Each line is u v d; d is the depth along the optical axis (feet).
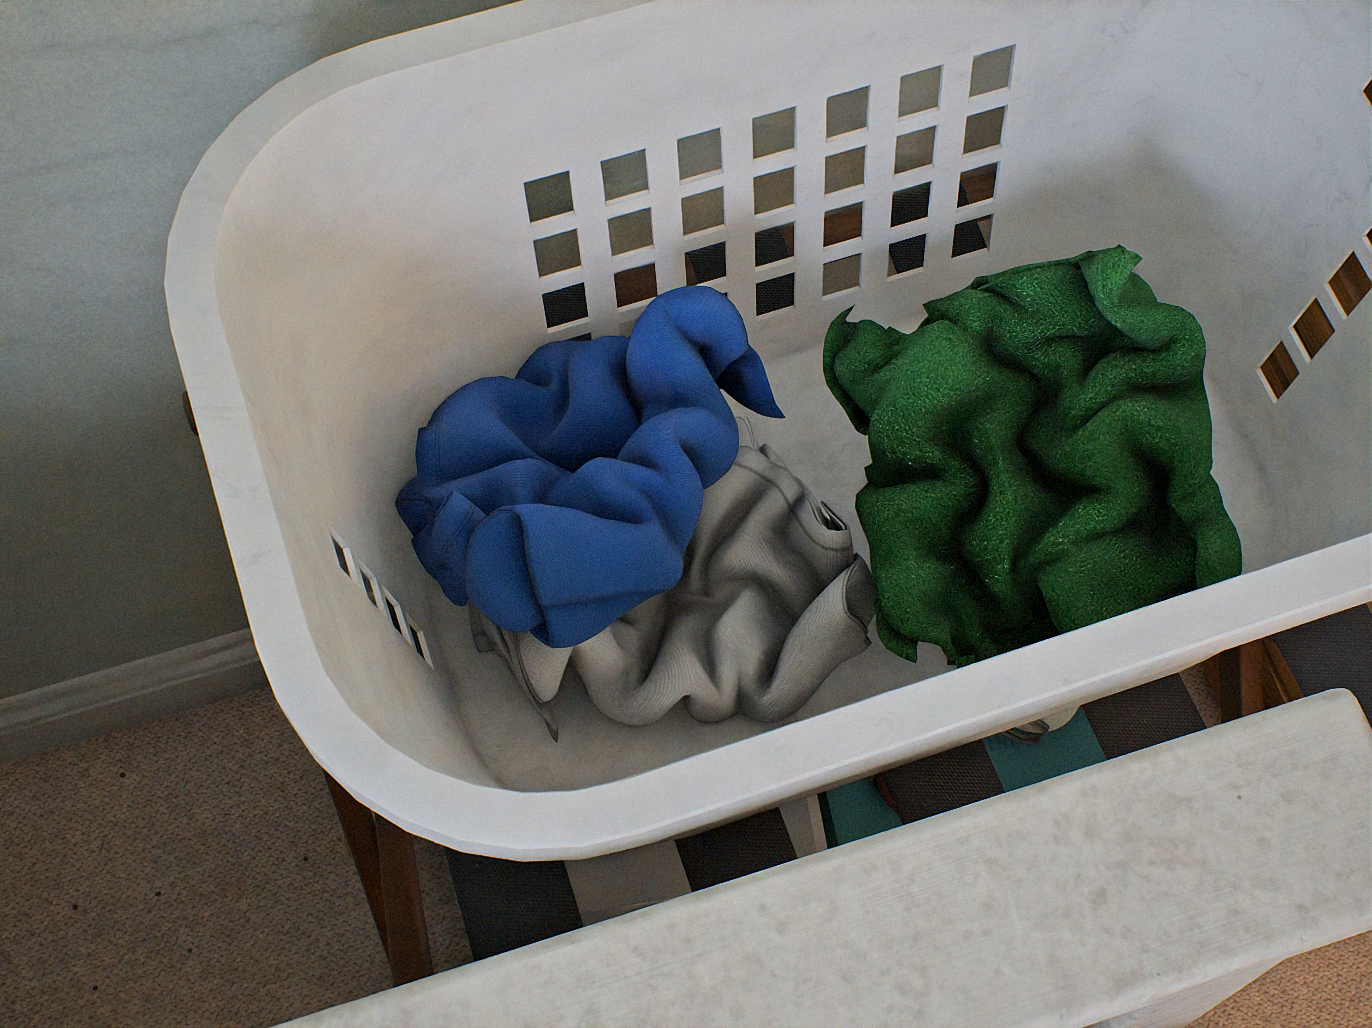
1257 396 3.020
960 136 2.846
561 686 2.905
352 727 2.032
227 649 4.381
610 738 2.871
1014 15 2.677
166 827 4.445
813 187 2.829
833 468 3.061
